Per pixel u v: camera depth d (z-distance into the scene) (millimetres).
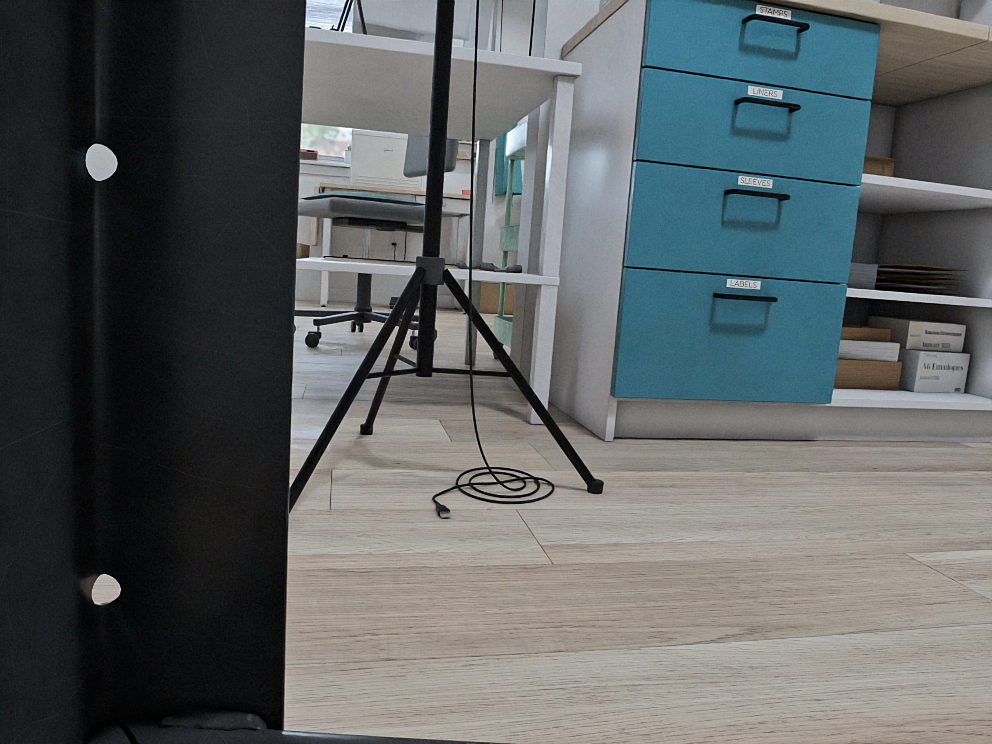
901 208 1834
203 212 180
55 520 171
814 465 1329
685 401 1428
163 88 175
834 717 547
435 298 1047
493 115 1846
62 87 161
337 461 1145
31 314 156
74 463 178
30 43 148
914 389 1678
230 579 195
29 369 157
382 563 776
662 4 1269
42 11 151
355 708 521
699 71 1303
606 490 1092
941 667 629
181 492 191
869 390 1653
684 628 676
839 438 1559
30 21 147
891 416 1578
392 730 500
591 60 1563
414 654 600
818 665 622
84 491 184
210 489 191
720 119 1326
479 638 634
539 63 1384
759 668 612
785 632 680
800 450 1443
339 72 1506
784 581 798
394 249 4762
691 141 1322
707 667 609
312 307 4241
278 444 190
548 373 1503
